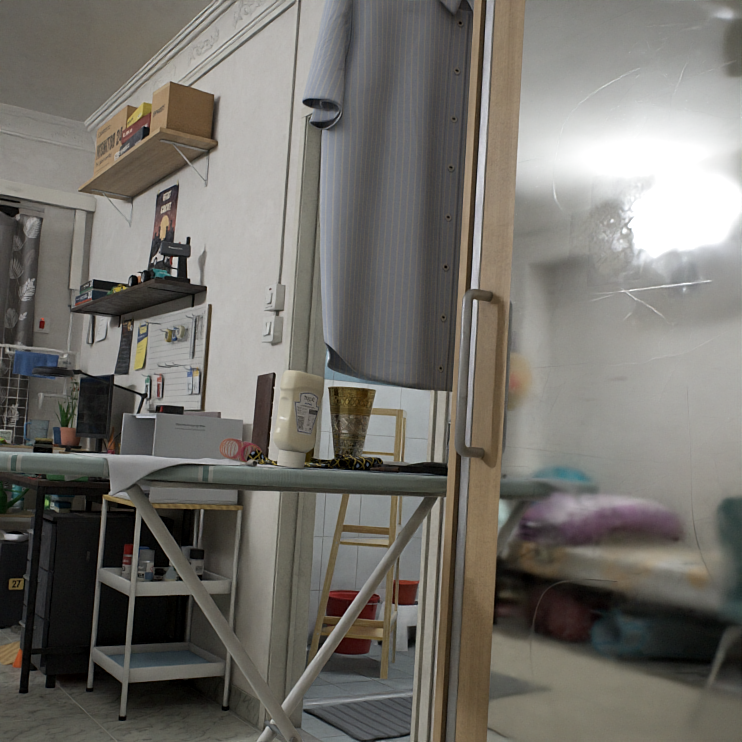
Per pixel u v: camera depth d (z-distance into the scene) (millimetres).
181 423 3241
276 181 3386
